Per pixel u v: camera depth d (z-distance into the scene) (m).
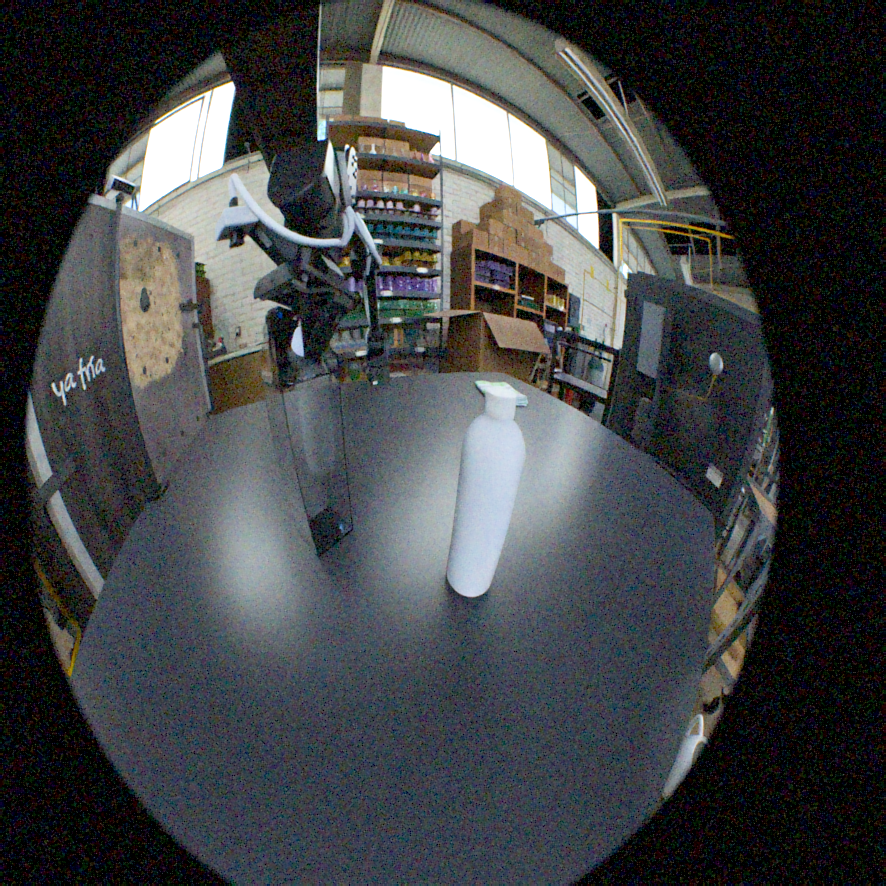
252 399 2.011
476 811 0.085
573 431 0.659
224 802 0.058
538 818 0.063
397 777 0.117
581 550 0.294
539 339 1.871
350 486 0.442
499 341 1.707
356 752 0.133
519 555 0.306
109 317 0.270
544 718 0.138
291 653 0.202
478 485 0.200
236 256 1.889
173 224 1.240
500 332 1.756
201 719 0.111
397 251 2.378
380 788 0.108
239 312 2.202
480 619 0.238
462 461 0.215
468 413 0.739
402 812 0.091
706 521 0.242
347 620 0.241
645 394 0.695
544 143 1.969
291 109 0.470
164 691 0.109
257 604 0.241
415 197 1.829
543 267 2.533
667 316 0.413
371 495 0.421
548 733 0.124
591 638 0.186
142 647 0.130
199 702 0.124
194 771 0.065
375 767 0.124
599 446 0.579
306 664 0.195
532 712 0.146
